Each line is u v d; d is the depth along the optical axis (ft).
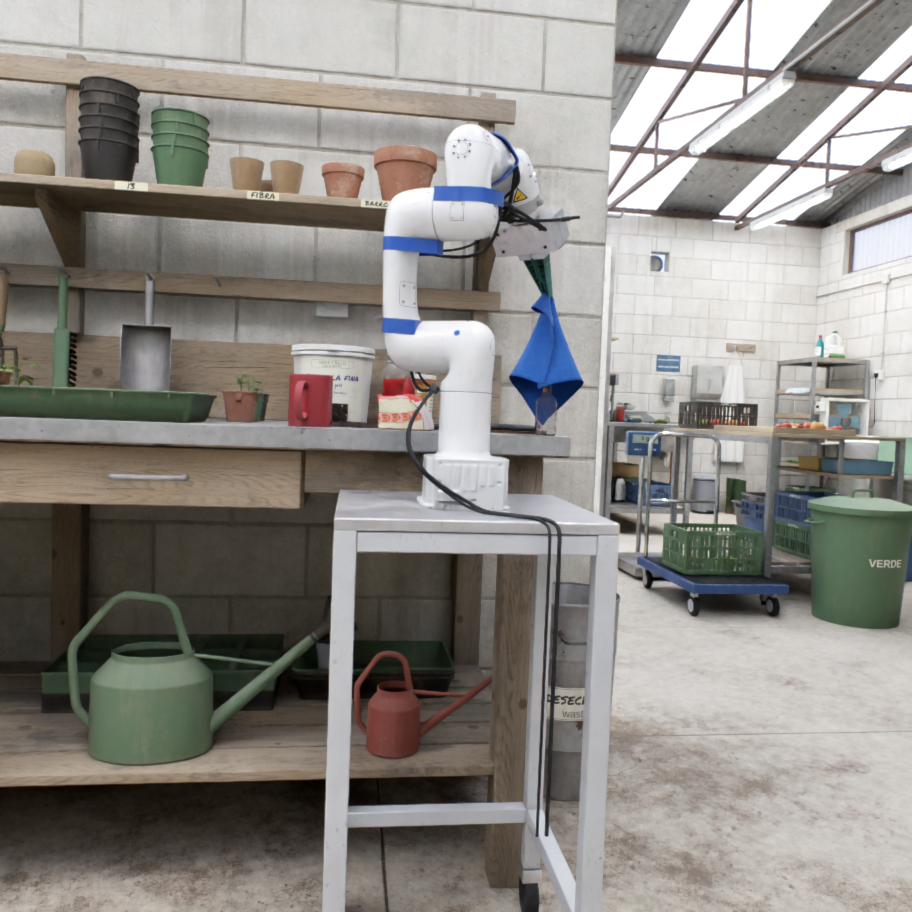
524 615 5.059
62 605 6.677
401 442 4.756
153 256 6.893
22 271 6.482
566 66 7.277
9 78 6.395
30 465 4.586
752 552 13.126
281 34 6.931
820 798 6.562
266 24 6.910
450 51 7.129
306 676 6.106
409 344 4.050
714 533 13.011
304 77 6.975
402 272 4.062
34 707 5.804
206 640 6.701
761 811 6.302
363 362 6.359
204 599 7.113
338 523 3.431
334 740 3.481
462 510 3.867
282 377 6.988
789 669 10.022
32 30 6.667
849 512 12.125
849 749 7.589
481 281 6.878
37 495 4.600
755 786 6.735
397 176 6.293
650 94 20.836
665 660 10.202
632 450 16.896
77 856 5.323
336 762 3.488
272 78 6.656
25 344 6.694
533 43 7.224
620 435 22.850
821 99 21.008
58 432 4.496
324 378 4.899
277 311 7.055
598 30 7.299
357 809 4.732
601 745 3.637
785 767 7.133
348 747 3.491
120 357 6.398
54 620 6.675
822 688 9.338
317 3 6.958
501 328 7.331
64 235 6.285
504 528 3.524
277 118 6.964
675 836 5.872
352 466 4.879
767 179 25.162
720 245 27.374
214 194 5.952
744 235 27.470
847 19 12.934
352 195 6.326
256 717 5.766
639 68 19.773
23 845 5.429
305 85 6.695
